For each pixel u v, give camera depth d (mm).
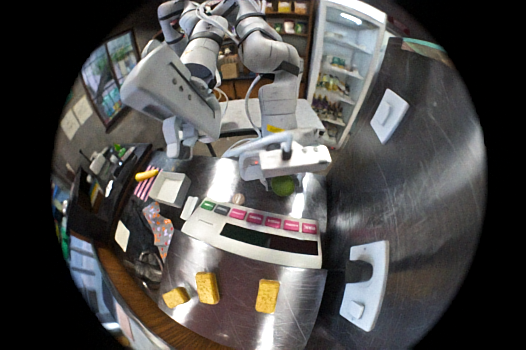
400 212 92
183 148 128
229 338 91
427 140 52
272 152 148
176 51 206
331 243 266
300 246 220
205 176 389
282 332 105
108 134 555
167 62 56
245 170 271
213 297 125
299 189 365
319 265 189
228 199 348
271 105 186
